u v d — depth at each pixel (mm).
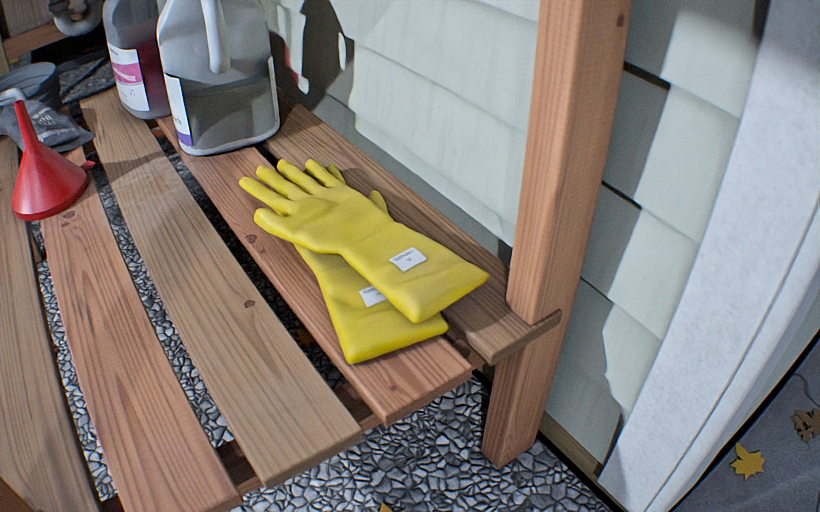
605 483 661
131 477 422
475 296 579
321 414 476
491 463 740
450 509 691
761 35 326
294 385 499
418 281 535
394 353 526
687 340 478
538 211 477
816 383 797
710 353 459
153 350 525
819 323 782
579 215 492
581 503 688
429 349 529
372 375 507
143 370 506
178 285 592
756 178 364
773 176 351
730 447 770
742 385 437
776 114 331
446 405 812
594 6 361
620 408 614
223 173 752
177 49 713
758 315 402
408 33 664
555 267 516
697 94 385
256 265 1034
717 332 445
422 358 521
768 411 767
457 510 689
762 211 369
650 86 431
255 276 1013
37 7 1606
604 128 444
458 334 561
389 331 519
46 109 838
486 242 708
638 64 419
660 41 395
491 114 614
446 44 617
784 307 378
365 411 538
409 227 661
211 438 765
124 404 476
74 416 777
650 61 409
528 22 513
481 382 887
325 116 949
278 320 556
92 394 482
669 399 521
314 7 823
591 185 478
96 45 2035
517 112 564
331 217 611
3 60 1597
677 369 500
